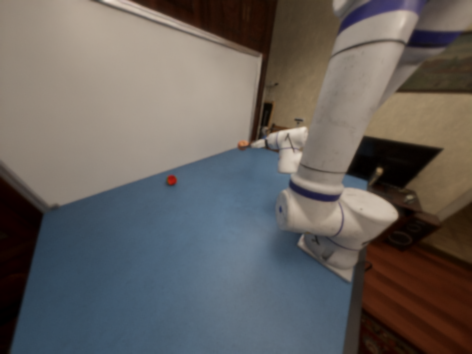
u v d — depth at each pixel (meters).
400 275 1.220
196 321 0.393
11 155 0.581
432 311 1.018
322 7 1.319
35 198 0.663
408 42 0.299
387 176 1.277
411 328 0.938
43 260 0.517
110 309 0.408
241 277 0.491
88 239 0.595
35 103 0.569
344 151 0.337
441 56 0.990
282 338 0.371
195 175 1.087
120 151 0.852
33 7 0.485
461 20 0.257
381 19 0.243
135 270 0.499
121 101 0.756
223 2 1.038
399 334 0.906
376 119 1.338
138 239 0.603
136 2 0.745
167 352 0.344
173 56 0.838
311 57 1.512
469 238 1.581
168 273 0.494
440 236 1.591
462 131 1.045
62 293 0.436
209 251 0.568
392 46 0.252
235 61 1.164
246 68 1.281
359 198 0.443
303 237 0.622
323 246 0.523
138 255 0.545
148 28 0.711
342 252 0.485
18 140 0.577
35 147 0.616
